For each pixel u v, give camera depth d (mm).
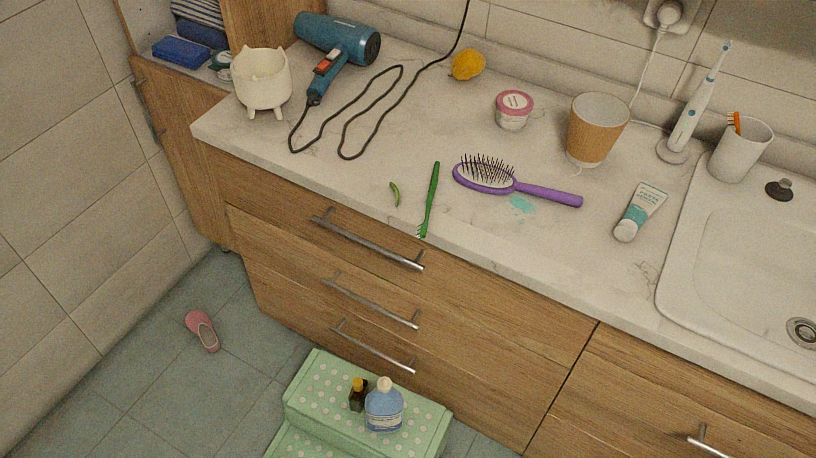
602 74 1134
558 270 894
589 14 1065
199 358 1716
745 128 998
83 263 1494
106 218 1503
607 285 877
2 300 1319
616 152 1076
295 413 1371
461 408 1406
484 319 1073
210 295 1862
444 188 1005
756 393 832
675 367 885
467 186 1002
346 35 1185
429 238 951
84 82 1283
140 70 1359
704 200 988
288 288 1445
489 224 953
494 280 972
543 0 1092
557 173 1036
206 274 1916
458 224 951
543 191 979
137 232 1627
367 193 993
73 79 1256
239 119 1116
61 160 1311
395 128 1108
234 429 1580
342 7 1333
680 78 1060
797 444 862
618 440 1126
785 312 994
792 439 860
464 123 1122
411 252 1044
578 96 1004
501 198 992
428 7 1234
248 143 1071
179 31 1377
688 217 962
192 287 1881
